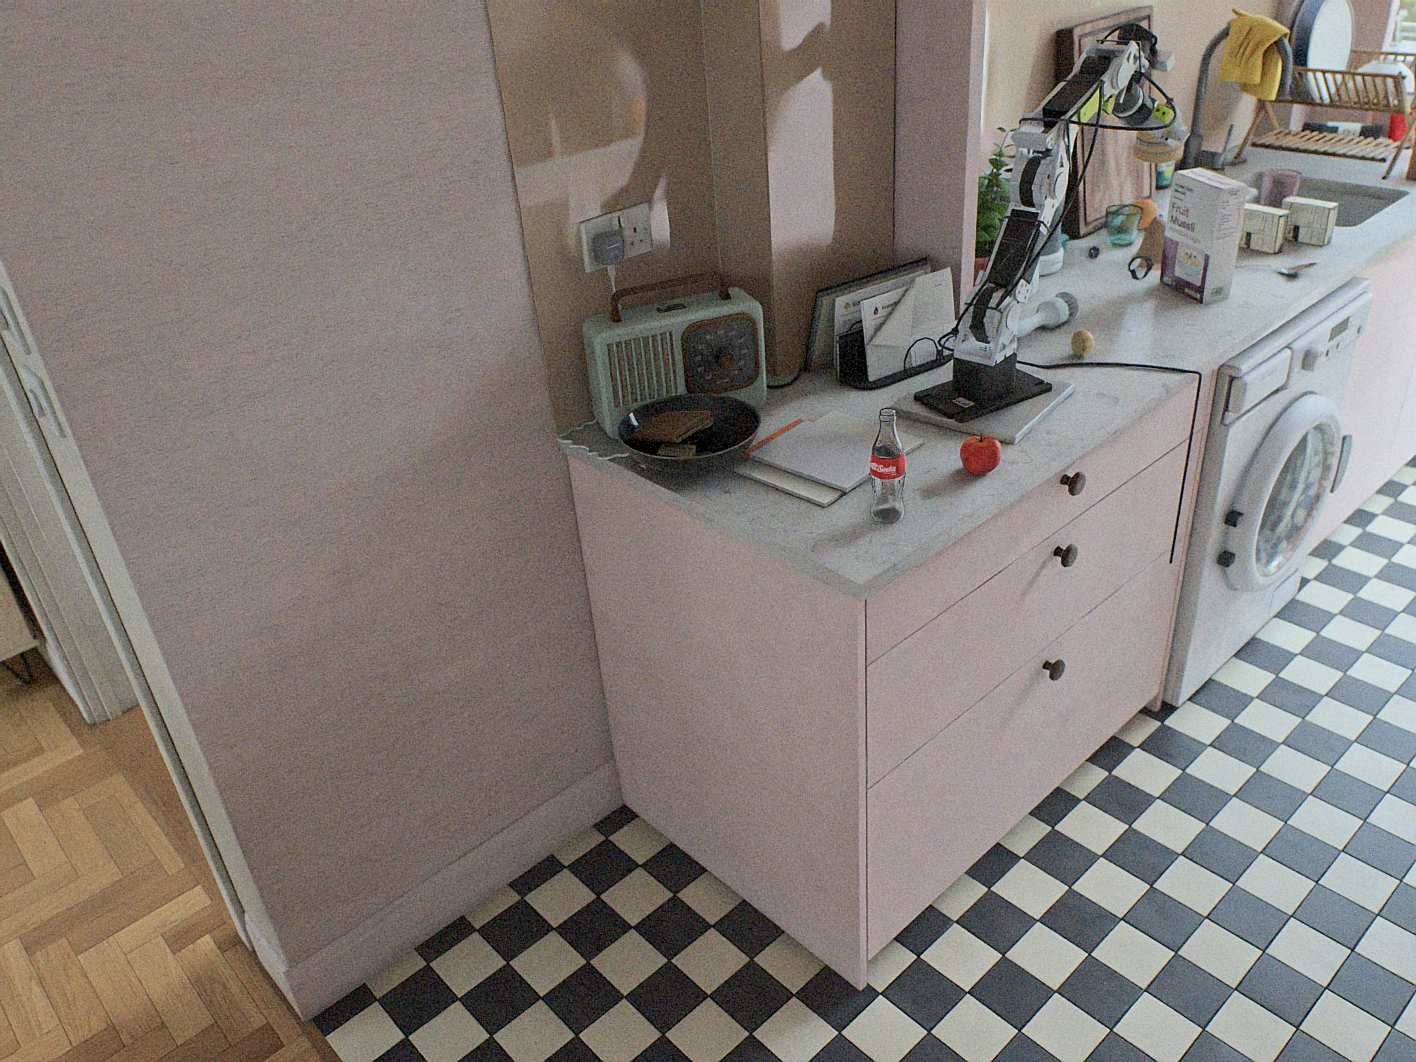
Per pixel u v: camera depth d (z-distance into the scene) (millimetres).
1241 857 2239
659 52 1888
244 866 1923
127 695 2887
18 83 1308
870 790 1819
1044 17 2489
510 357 1900
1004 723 2075
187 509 1614
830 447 1868
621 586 2099
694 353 1940
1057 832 2329
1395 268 2685
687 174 2018
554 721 2271
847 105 2031
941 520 1683
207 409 1585
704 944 2160
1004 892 2210
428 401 1822
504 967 2150
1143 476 2119
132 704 2905
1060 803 2395
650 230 1993
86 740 2811
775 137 1939
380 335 1726
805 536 1674
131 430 1525
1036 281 2408
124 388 1501
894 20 2038
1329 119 3324
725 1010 2037
